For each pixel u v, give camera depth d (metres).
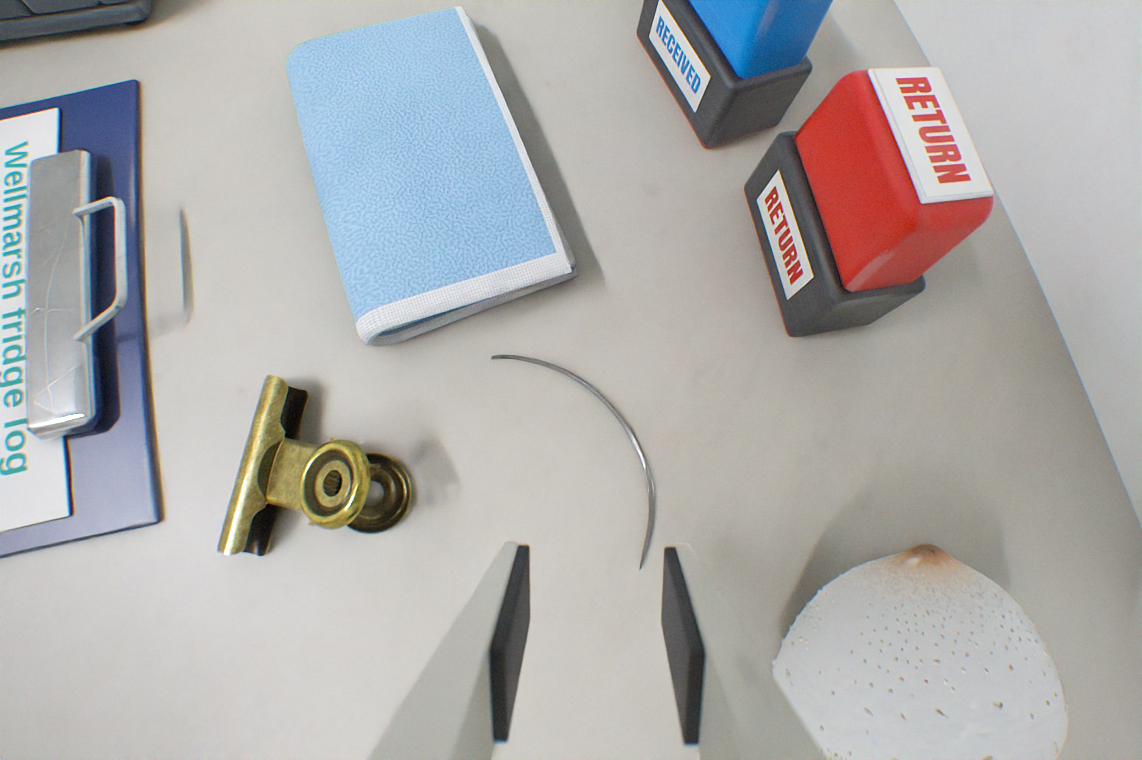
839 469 0.201
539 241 0.191
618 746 0.174
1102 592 0.197
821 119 0.169
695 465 0.197
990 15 0.215
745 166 0.228
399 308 0.181
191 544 0.178
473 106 0.201
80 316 0.180
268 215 0.207
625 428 0.197
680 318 0.210
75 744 0.160
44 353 0.175
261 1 0.230
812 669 0.143
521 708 0.174
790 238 0.194
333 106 0.196
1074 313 0.215
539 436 0.196
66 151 0.197
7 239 0.192
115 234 0.179
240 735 0.165
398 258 0.184
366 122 0.195
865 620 0.141
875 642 0.135
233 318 0.197
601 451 0.196
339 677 0.172
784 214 0.195
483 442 0.194
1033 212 0.222
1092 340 0.210
